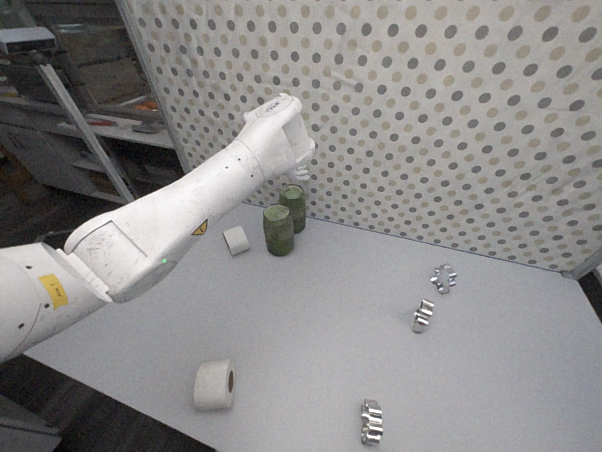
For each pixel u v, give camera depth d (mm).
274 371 570
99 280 279
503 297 711
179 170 1798
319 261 808
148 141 1187
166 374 566
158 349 606
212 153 912
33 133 1805
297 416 509
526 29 460
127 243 287
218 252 837
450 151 642
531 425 499
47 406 1149
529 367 577
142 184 1906
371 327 646
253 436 486
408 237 876
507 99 536
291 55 614
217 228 924
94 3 1036
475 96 550
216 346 611
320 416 509
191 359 589
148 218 298
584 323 655
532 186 635
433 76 550
